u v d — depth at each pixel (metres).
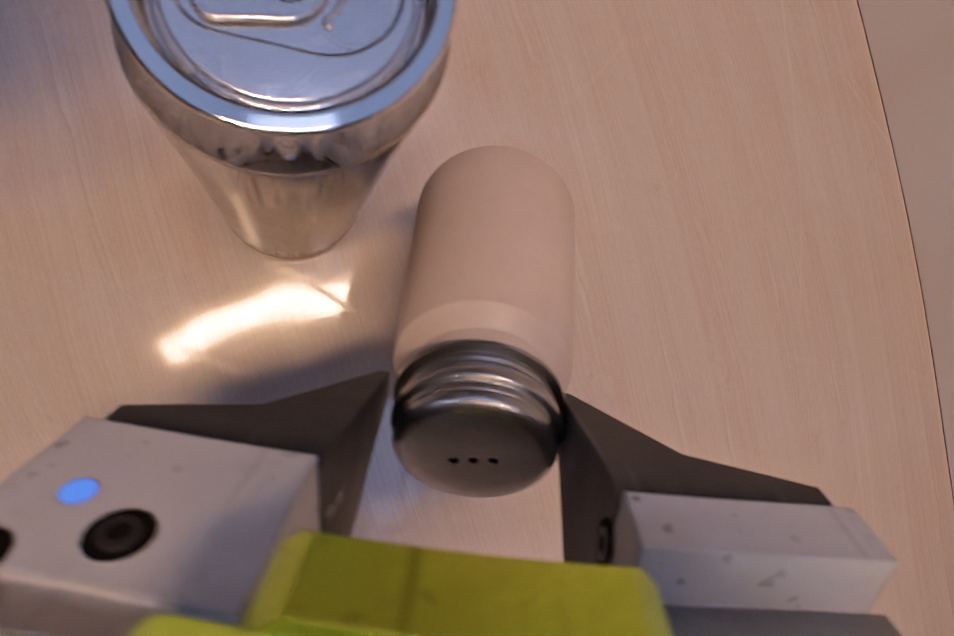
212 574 0.052
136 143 0.223
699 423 0.322
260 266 0.241
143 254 0.225
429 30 0.090
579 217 0.293
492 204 0.149
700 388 0.321
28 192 0.209
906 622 0.402
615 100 0.301
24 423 0.209
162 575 0.051
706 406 0.323
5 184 0.206
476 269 0.129
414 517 0.266
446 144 0.269
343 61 0.089
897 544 0.395
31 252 0.210
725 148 0.328
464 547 0.274
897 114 0.376
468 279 0.127
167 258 0.228
